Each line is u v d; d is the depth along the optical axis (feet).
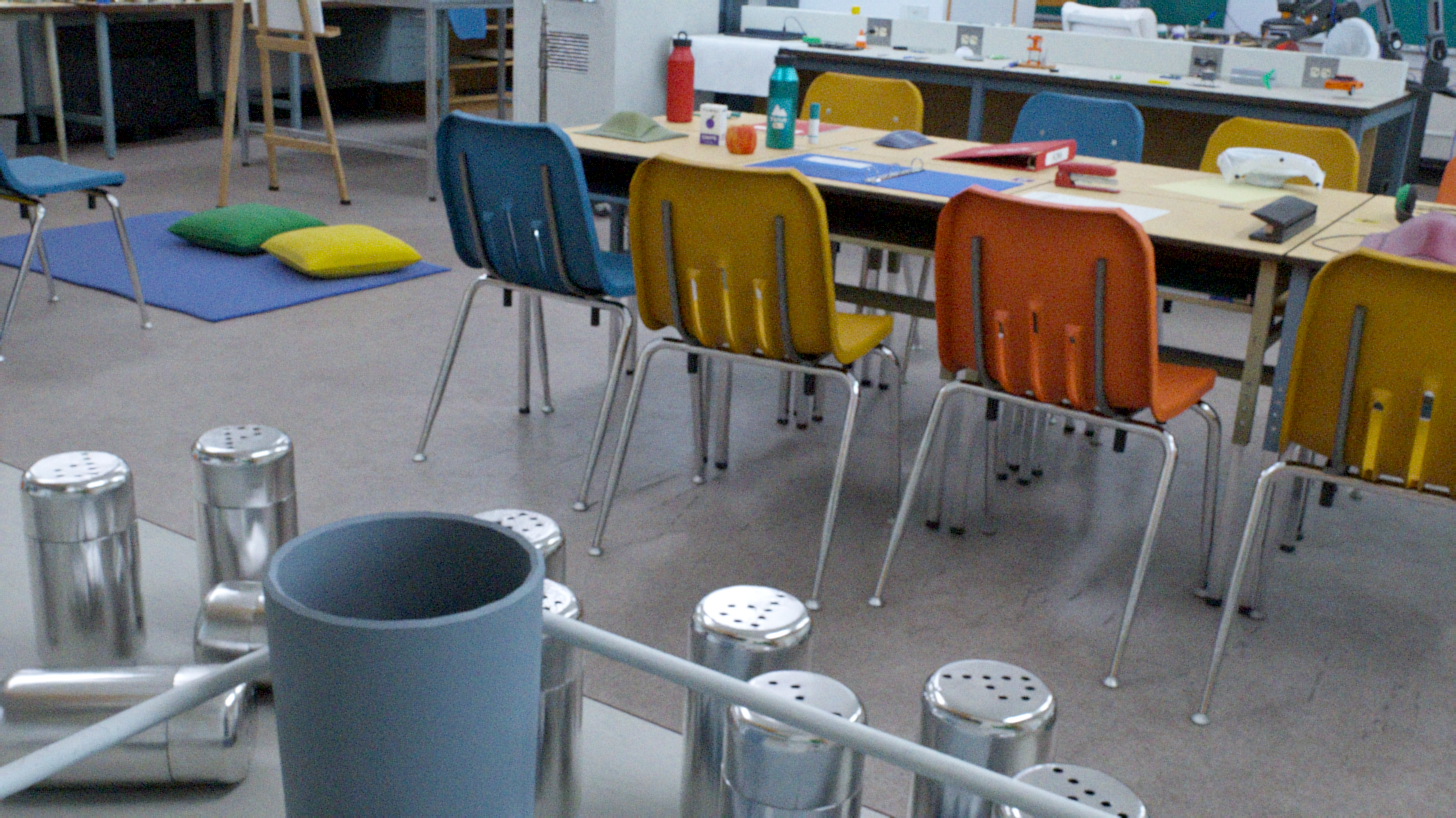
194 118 26.334
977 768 1.050
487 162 9.882
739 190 8.307
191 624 1.937
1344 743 7.539
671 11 20.148
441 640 1.006
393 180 22.319
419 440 11.249
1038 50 17.943
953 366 8.742
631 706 7.558
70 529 1.702
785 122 11.185
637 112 11.514
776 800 1.260
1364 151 17.228
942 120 20.125
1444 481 7.104
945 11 24.289
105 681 1.531
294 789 1.075
